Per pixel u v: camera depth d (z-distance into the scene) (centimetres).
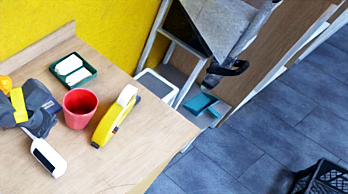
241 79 165.0
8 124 67.4
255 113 198.9
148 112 97.2
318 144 185.1
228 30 126.4
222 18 125.7
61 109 100.3
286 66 200.9
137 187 107.7
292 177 176.4
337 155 180.8
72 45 114.2
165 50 190.3
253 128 193.7
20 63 109.3
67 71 105.6
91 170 89.0
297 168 178.8
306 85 206.5
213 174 180.9
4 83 99.0
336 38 224.5
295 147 185.3
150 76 165.5
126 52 159.2
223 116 184.8
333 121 191.8
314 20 125.9
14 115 65.8
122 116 87.3
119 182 86.5
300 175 174.1
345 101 198.1
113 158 90.3
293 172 177.8
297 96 202.8
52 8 102.2
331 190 171.1
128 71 178.2
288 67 200.3
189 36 142.3
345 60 214.1
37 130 79.7
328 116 193.8
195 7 132.3
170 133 92.9
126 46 154.4
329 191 170.5
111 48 146.3
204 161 185.4
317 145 184.8
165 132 93.2
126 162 89.3
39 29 105.6
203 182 179.0
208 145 190.3
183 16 139.2
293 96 203.0
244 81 164.3
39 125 79.0
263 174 178.6
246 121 196.5
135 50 164.1
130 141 92.6
